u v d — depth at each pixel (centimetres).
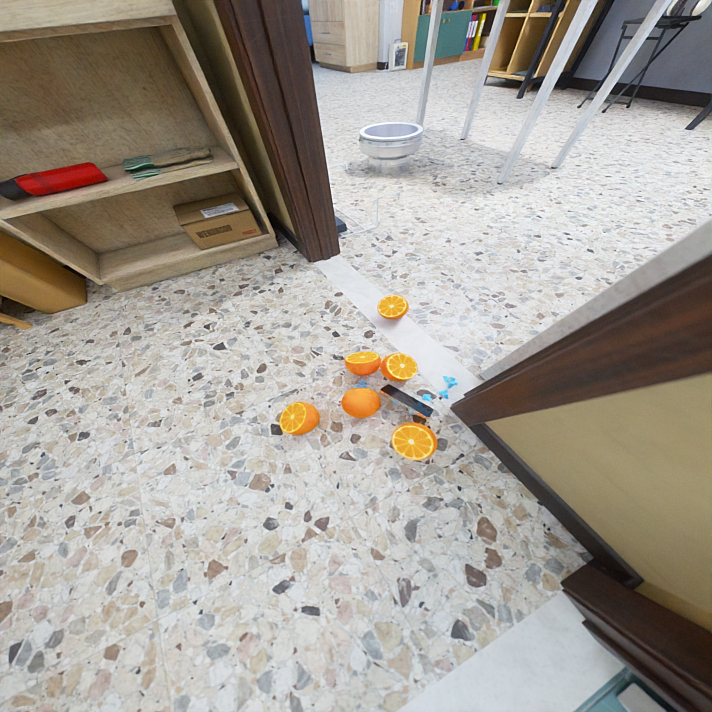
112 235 90.7
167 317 85.9
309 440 59.6
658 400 21.7
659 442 23.8
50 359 77.9
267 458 57.8
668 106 185.9
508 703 36.5
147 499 54.2
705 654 26.6
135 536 50.5
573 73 217.7
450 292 85.7
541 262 92.3
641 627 31.5
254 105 54.8
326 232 89.2
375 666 39.2
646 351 19.2
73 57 57.2
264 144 63.8
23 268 76.0
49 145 66.8
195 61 53.4
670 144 146.6
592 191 120.0
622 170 130.9
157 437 61.9
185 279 97.4
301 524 50.2
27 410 68.1
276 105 54.4
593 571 42.3
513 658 38.9
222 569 46.8
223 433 61.7
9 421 66.5
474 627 41.0
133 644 41.9
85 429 64.1
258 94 52.1
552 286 84.9
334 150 169.3
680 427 21.5
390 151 128.4
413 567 45.6
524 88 211.1
